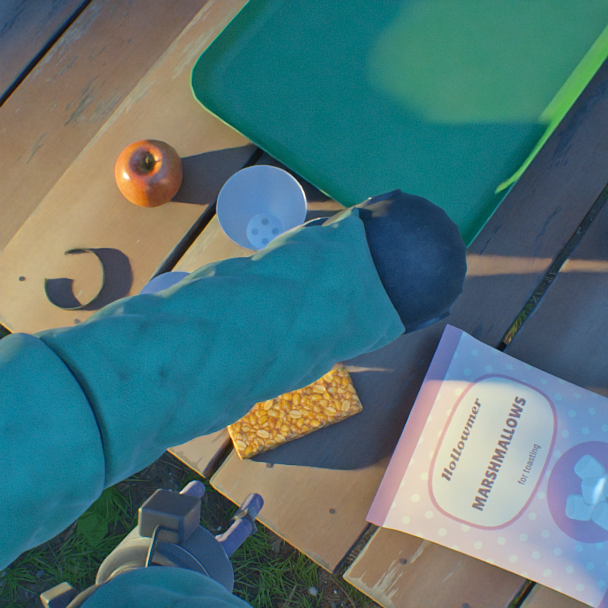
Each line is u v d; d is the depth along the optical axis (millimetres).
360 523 1087
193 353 545
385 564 1077
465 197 1159
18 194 1509
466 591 1069
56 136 1528
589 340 1125
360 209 671
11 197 1508
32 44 1562
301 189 1079
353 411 1098
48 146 1525
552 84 1188
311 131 1178
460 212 1155
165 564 777
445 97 1185
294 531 1086
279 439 1092
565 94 1181
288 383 591
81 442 499
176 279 1077
